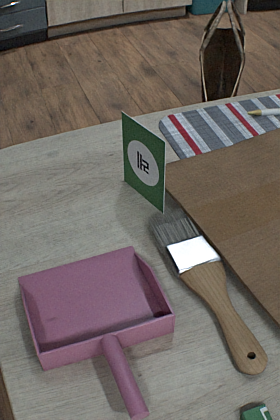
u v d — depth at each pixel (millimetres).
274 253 434
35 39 2020
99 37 2041
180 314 402
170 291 419
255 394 347
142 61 1867
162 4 2078
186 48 1955
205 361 370
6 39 1964
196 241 443
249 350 365
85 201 499
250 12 2290
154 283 402
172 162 522
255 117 604
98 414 337
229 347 371
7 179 524
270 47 1989
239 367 358
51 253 450
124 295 414
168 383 356
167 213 486
